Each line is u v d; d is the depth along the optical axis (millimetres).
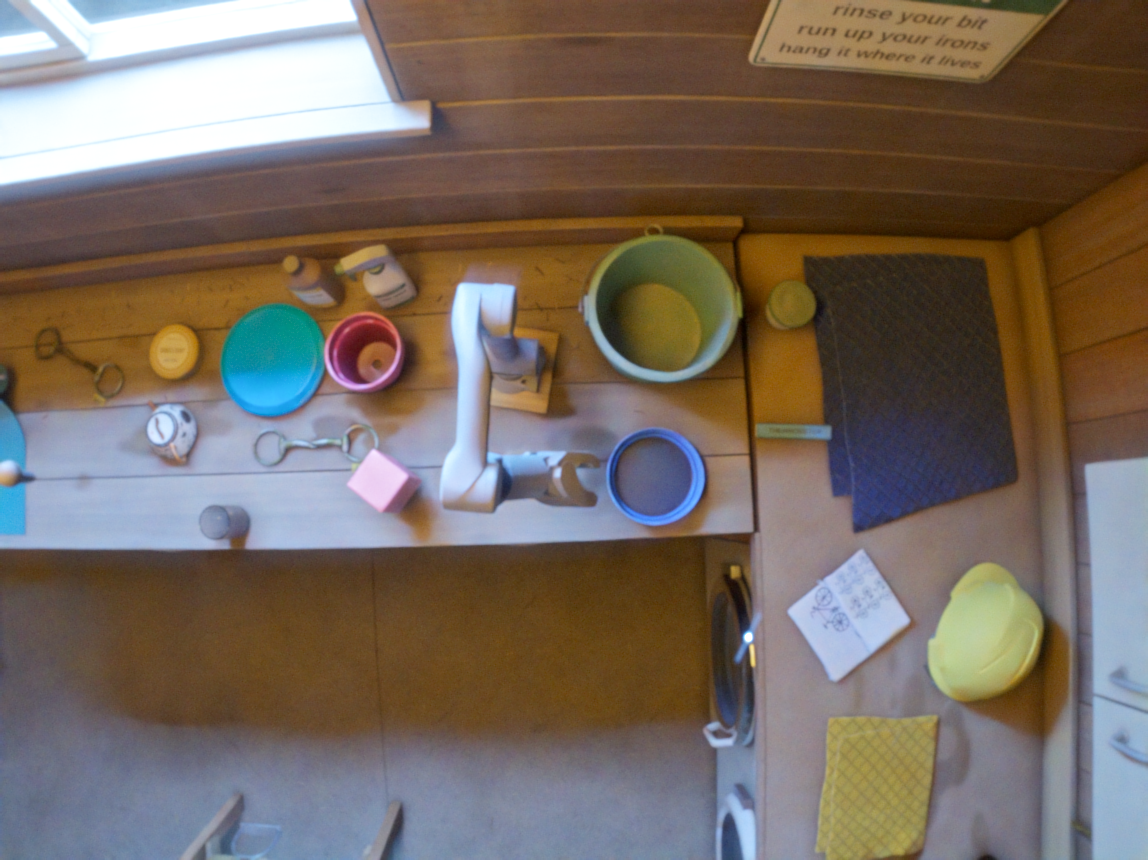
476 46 773
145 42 863
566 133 992
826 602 1320
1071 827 1195
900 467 1343
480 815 2139
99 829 2109
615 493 1333
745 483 1350
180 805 2124
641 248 1199
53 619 2181
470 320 859
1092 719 1180
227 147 870
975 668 1179
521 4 700
